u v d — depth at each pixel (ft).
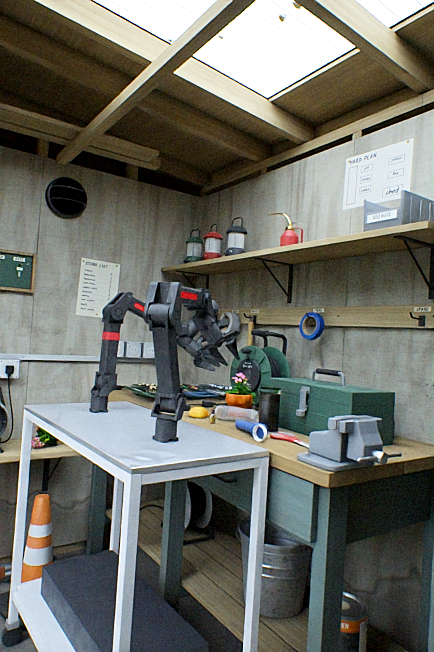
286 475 4.049
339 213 6.262
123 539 3.385
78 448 4.213
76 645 4.518
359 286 5.911
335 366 6.142
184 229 8.952
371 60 5.470
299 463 3.900
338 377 6.089
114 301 5.802
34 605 5.245
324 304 6.372
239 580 5.948
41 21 5.585
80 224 7.826
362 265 5.895
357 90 6.076
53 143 7.826
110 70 6.303
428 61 5.331
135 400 6.798
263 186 7.624
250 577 4.108
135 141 8.471
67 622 4.741
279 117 6.695
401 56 5.046
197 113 7.081
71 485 7.799
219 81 6.105
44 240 7.503
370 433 3.722
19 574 5.622
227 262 7.118
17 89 7.223
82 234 7.847
